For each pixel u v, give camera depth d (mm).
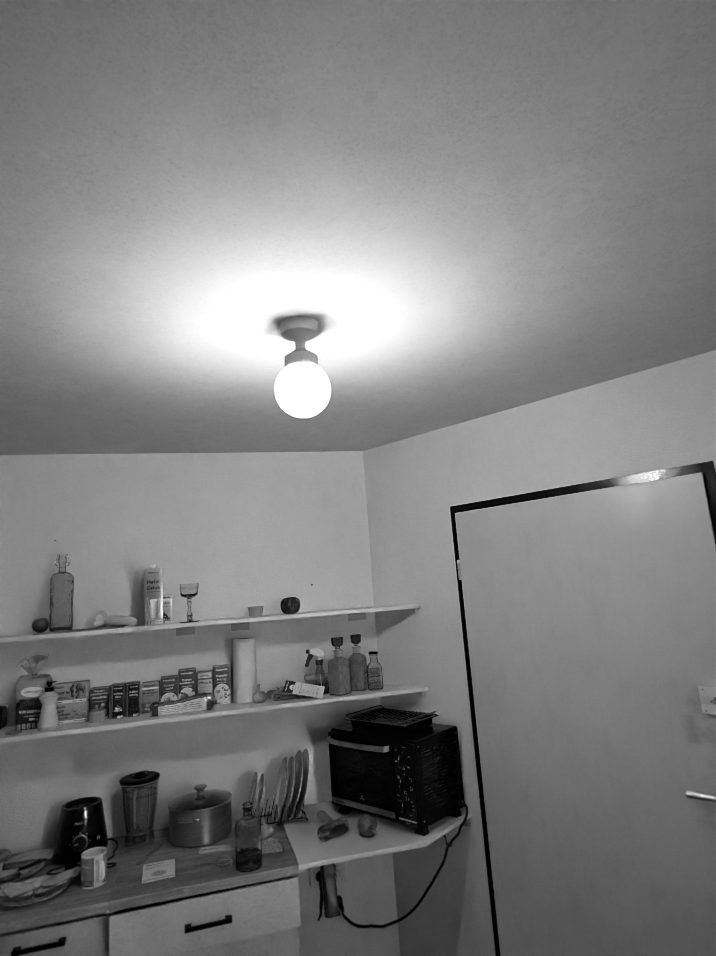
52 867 2202
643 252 1326
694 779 1881
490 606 2429
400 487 2846
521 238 1236
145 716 2423
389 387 2098
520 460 2418
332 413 2357
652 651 1994
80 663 2541
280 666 2737
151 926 1924
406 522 2802
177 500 2770
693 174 1076
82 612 2581
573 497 2226
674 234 1264
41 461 2660
